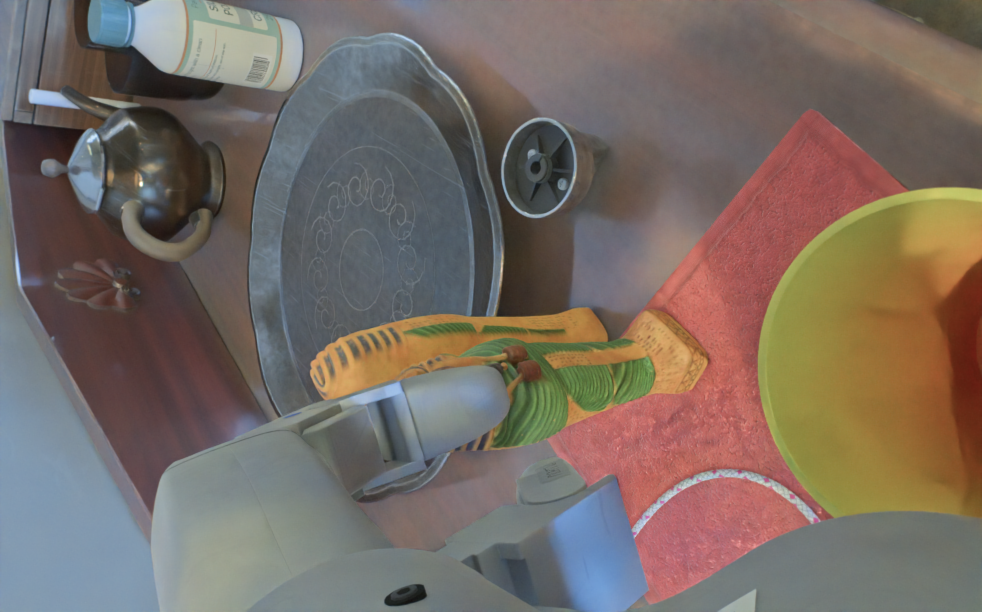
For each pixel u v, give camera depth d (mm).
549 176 392
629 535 178
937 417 248
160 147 692
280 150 619
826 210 322
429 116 490
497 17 468
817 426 212
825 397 219
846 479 203
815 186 325
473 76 485
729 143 356
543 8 440
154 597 573
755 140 347
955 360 269
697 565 371
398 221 517
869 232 196
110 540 597
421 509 534
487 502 484
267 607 109
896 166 304
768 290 341
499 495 476
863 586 69
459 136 459
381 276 533
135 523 617
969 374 273
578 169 379
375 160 535
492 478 480
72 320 708
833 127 319
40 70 871
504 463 472
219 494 149
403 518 550
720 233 358
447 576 105
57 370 670
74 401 650
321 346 594
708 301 363
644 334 363
